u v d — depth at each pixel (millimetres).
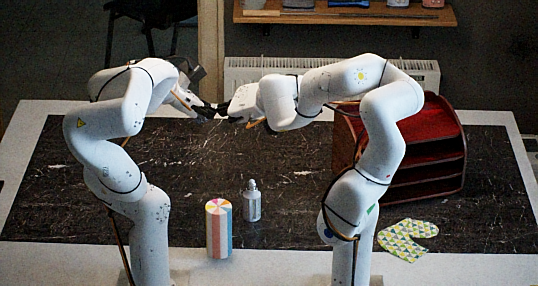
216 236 2734
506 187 3093
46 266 2729
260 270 2739
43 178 3086
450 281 2710
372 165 2358
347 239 2401
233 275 2718
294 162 3191
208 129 3350
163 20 4898
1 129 4765
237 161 3190
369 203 2351
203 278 2705
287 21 3717
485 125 3407
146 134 3316
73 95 5231
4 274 2694
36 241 2818
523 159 3234
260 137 3314
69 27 5920
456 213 2973
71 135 2264
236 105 2738
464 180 3122
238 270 2737
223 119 3406
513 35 3936
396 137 2290
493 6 3874
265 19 3712
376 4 3838
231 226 2749
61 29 5896
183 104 2702
